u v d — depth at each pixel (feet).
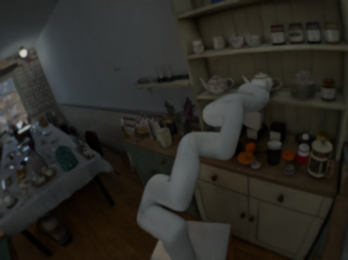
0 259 2.970
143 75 6.419
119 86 7.858
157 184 1.888
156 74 5.959
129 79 7.102
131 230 6.126
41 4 7.241
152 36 5.219
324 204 2.430
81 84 10.820
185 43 3.848
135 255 5.182
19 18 7.367
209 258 2.133
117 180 9.013
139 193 7.804
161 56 5.412
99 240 5.946
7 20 6.694
